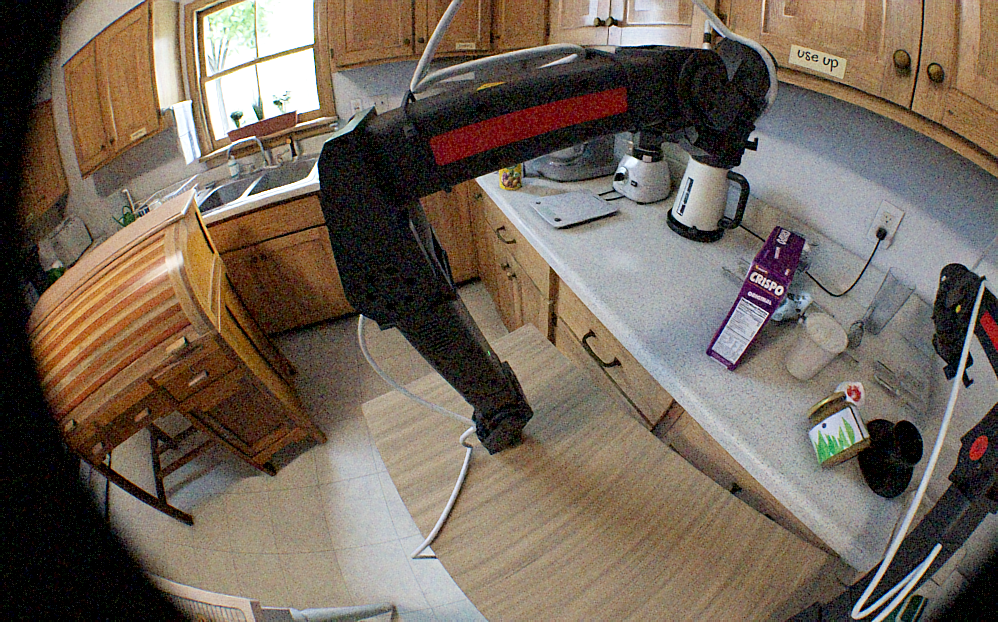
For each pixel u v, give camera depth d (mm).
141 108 427
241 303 829
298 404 845
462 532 248
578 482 328
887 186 471
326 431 922
